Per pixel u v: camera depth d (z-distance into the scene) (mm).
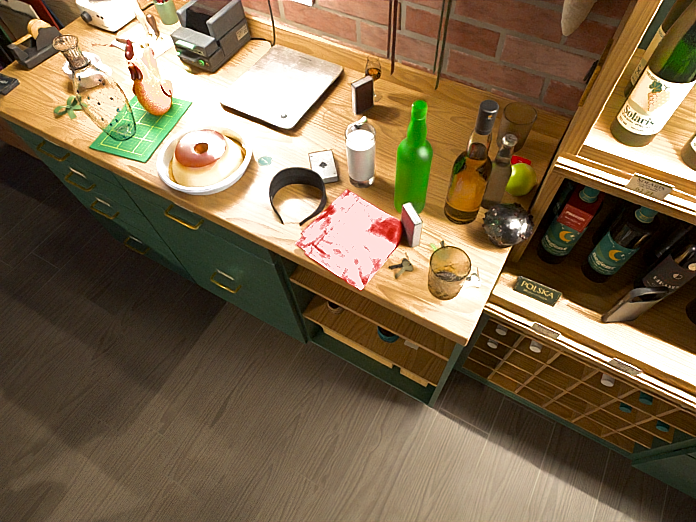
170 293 1954
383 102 1222
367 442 1618
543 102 1088
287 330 1684
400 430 1636
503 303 1079
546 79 1040
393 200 1047
